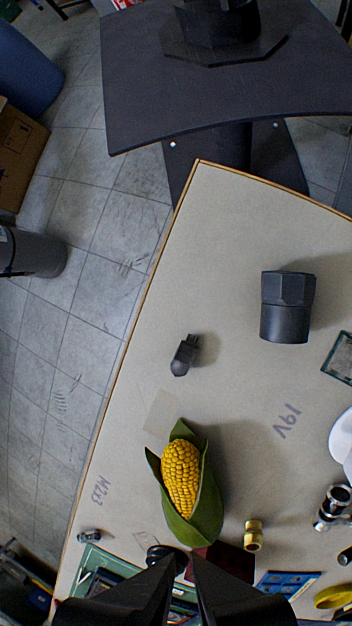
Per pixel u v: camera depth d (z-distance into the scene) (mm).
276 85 240
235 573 206
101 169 1029
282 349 213
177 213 223
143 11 258
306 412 212
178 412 244
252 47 227
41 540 1565
